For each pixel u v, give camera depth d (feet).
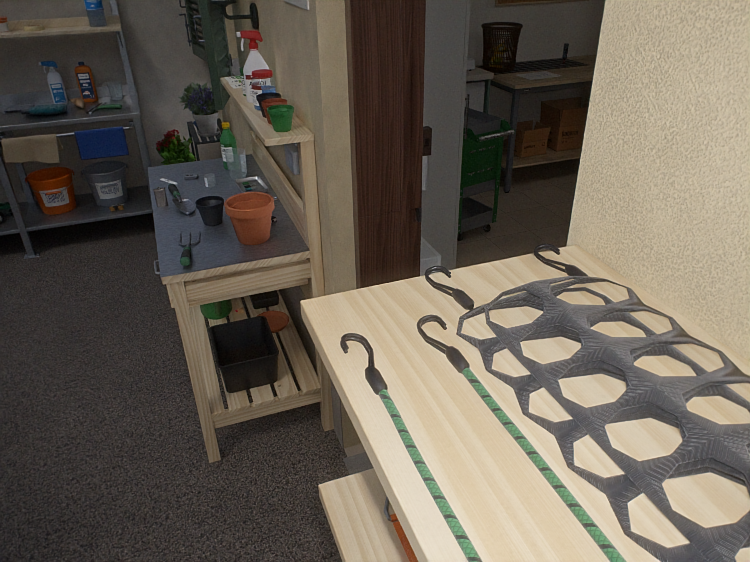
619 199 2.135
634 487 1.328
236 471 7.643
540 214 14.396
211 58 8.791
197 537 6.813
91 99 13.050
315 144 6.223
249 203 7.060
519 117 17.601
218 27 9.253
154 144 14.367
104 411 8.651
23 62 12.667
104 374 9.385
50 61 12.514
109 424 8.419
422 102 5.850
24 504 7.250
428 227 9.359
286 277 6.909
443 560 1.203
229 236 7.123
